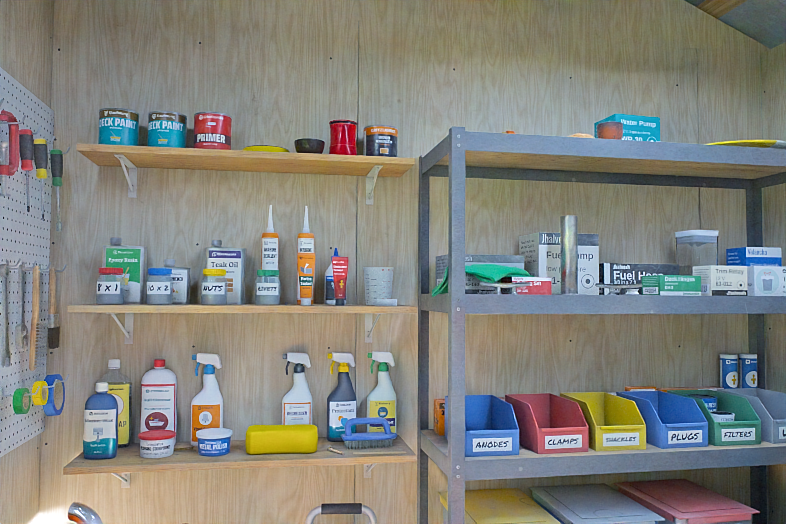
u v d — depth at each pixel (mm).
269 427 1840
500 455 1734
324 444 1911
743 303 1842
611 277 2018
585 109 2216
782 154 1887
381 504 2033
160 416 1854
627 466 1757
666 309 1798
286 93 2037
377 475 2035
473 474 1680
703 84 2302
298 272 1831
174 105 1974
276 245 1943
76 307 1655
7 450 1572
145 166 1926
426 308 1973
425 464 2060
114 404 1732
